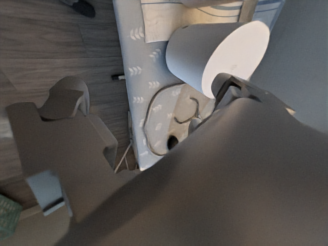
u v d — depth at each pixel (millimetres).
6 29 759
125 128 1415
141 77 266
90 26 867
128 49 230
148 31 225
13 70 847
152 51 247
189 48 187
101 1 829
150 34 228
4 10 727
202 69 165
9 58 816
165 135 389
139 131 341
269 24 319
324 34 356
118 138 1449
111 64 1030
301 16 384
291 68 417
